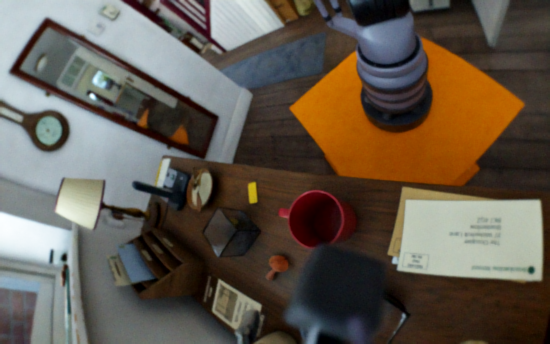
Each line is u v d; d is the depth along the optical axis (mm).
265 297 325
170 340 269
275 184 414
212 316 404
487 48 610
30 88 613
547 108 339
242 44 2556
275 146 1501
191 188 582
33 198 567
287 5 1799
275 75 1804
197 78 1461
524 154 416
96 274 379
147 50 1130
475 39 670
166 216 670
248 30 2255
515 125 469
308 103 664
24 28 509
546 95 343
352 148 508
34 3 508
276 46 1992
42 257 419
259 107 1790
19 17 468
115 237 675
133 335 241
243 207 448
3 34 426
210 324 367
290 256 331
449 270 159
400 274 206
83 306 226
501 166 499
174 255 450
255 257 377
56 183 760
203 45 3717
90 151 917
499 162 510
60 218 565
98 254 483
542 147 348
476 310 110
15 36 482
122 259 421
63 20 674
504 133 511
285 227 361
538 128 372
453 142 328
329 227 304
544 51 338
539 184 336
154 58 1178
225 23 2205
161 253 467
